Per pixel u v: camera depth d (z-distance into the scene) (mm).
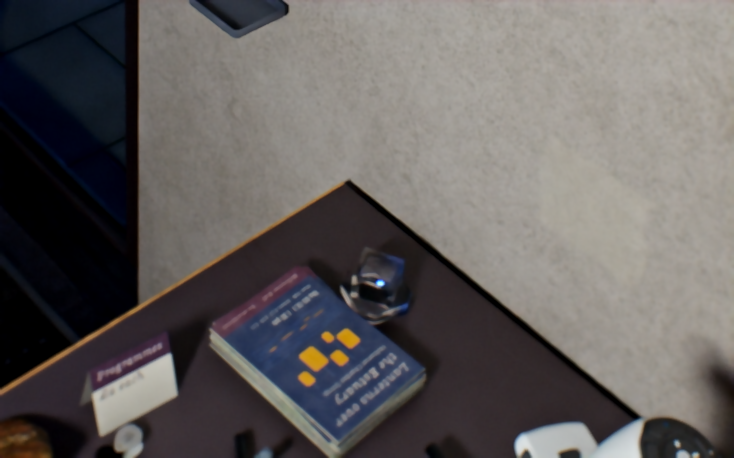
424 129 1739
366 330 1620
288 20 1887
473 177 1696
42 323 2826
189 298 1680
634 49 1436
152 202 2355
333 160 1911
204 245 2265
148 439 1510
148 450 1498
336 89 1853
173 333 1633
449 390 1595
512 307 1719
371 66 1780
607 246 1558
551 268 1641
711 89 1377
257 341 1595
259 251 1752
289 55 1911
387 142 1805
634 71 1446
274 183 2044
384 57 1754
